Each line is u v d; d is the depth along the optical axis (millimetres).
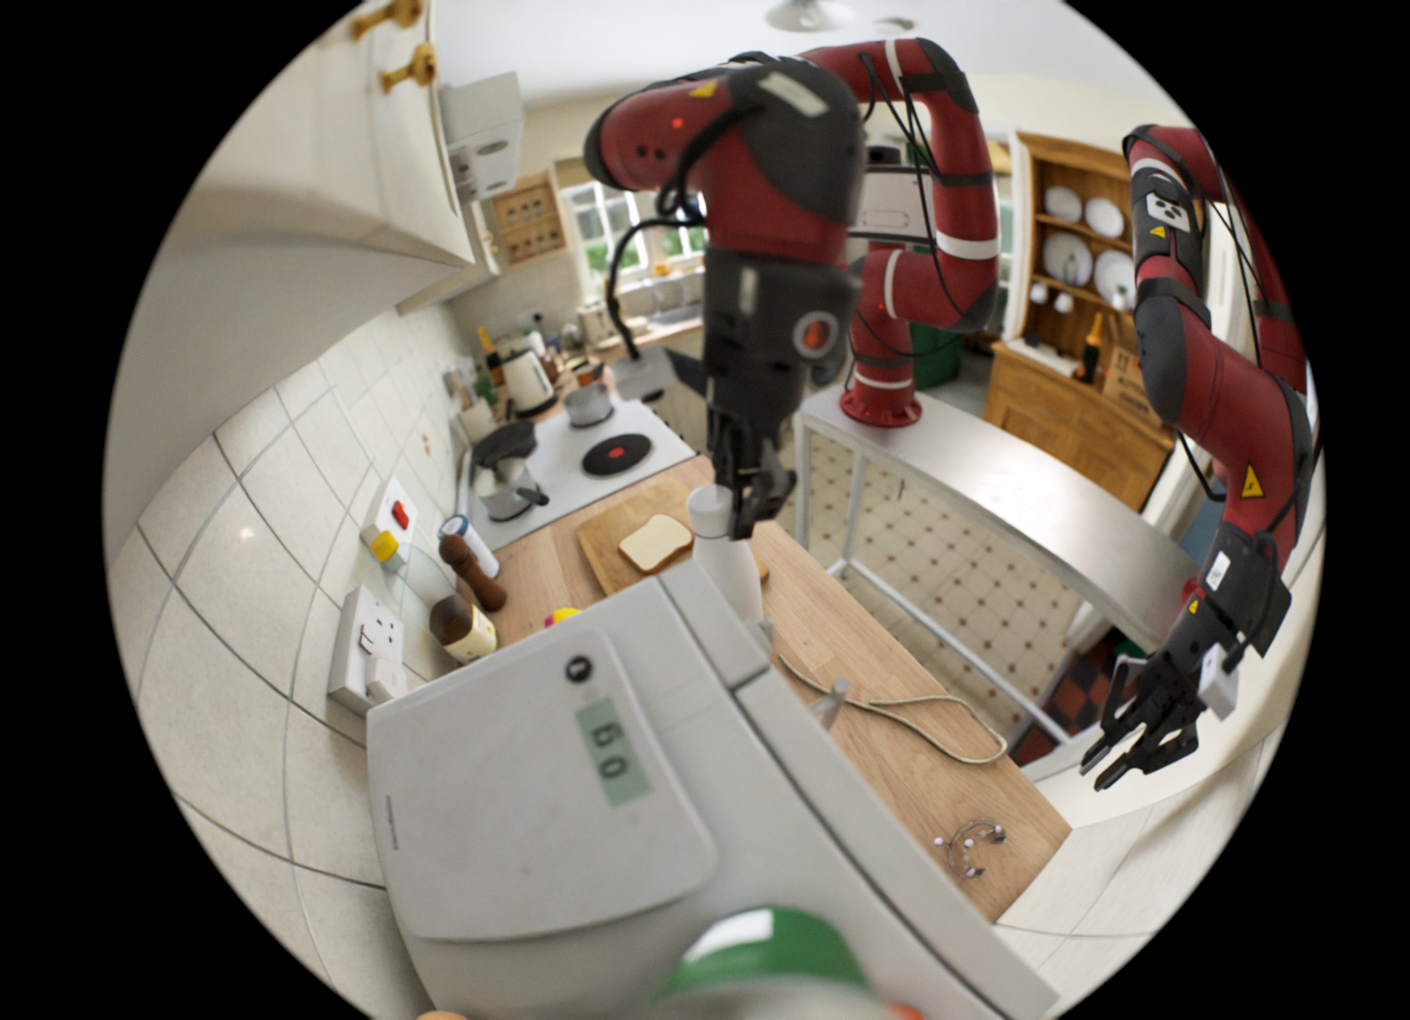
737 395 227
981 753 310
